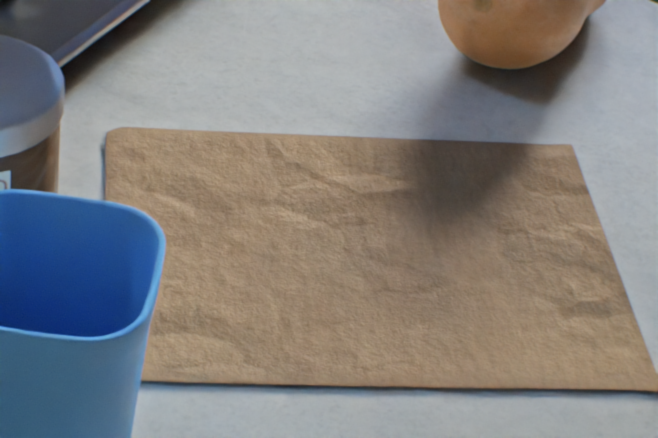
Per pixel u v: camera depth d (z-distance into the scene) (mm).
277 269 646
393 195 691
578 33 815
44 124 575
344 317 628
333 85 754
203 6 796
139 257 506
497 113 751
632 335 637
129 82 738
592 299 652
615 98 772
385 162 709
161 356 599
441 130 735
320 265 650
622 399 610
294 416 585
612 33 819
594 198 707
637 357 627
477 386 605
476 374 610
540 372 614
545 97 766
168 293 628
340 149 712
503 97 762
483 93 762
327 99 744
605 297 654
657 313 651
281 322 622
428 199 692
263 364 602
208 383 594
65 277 519
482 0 746
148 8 789
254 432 577
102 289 519
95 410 477
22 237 511
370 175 700
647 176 725
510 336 629
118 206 503
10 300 523
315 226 669
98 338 456
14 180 579
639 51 809
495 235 677
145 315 465
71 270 517
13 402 474
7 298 522
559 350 626
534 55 751
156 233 495
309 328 621
